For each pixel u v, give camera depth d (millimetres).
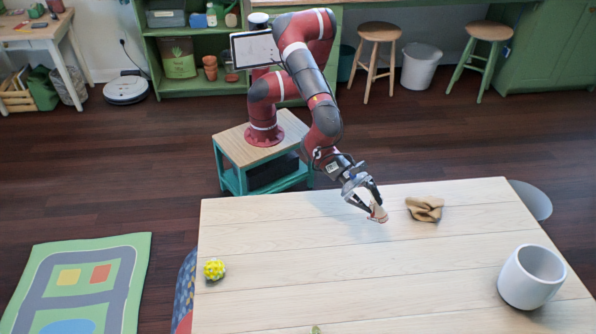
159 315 1735
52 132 2708
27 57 3022
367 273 1255
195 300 1188
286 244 1339
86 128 2741
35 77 2906
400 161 2480
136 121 2801
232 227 1393
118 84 2998
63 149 2574
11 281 1861
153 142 2626
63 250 1977
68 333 1671
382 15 3082
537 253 1155
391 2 2440
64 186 2324
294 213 1440
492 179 1569
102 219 2138
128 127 2749
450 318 1145
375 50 2717
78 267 1908
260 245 1336
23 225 2109
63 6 2710
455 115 2846
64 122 2794
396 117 2830
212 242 1346
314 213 1440
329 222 1409
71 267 1908
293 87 1716
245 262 1286
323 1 2350
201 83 2993
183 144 2610
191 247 2001
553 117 2824
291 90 1719
